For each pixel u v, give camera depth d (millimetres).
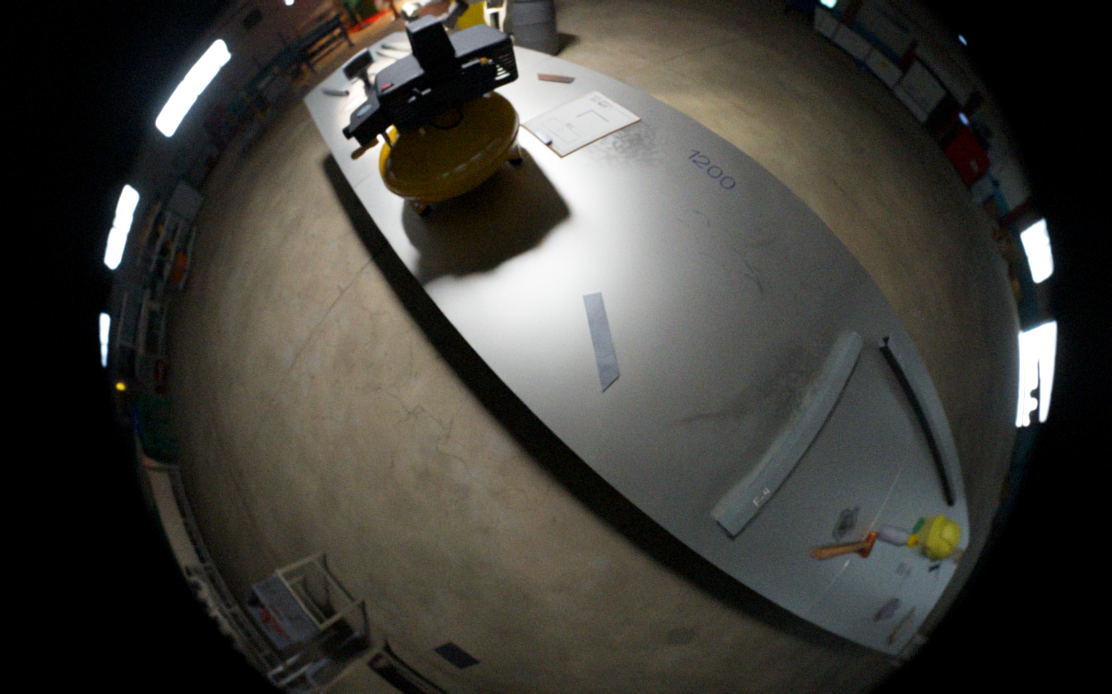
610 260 632
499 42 369
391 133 513
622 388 564
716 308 599
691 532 480
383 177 535
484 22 1784
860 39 2379
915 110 2488
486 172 575
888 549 367
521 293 618
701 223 654
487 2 969
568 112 765
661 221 656
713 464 517
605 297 611
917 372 523
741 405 545
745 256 630
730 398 550
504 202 681
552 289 619
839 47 3176
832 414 523
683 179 690
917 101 2217
